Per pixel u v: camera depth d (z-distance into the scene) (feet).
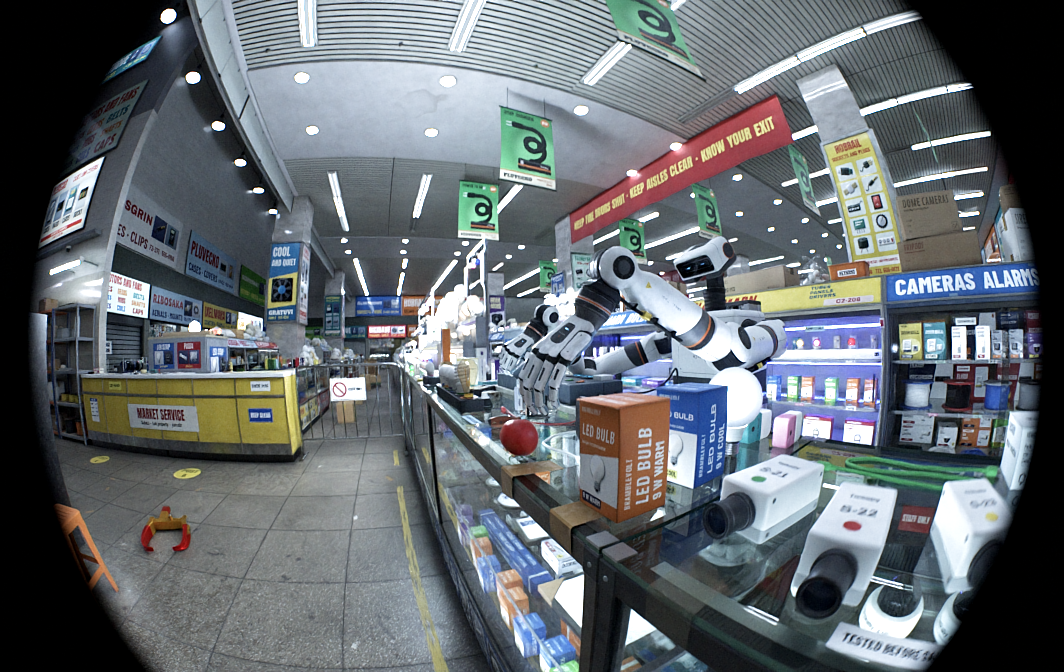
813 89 8.721
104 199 5.190
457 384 3.518
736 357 1.941
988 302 1.226
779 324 2.528
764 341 2.198
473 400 3.214
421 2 7.286
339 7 6.349
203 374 7.923
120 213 6.333
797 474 0.805
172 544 3.080
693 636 0.512
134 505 3.393
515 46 10.389
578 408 2.140
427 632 3.301
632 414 1.043
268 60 7.519
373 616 3.430
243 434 8.587
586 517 1.080
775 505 0.738
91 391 4.790
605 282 1.680
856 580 0.363
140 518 3.128
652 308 1.754
